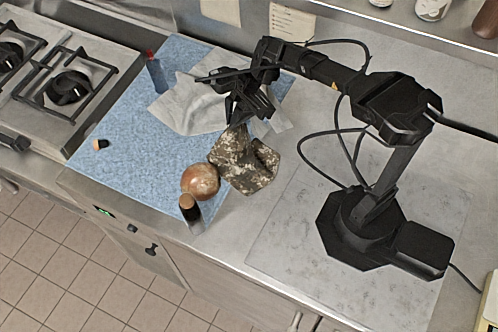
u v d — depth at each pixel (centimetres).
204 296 157.6
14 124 131.8
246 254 101.7
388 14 75.1
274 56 83.3
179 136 118.3
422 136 65.6
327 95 123.5
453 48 72.3
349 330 97.0
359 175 84.1
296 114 120.8
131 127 120.4
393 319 91.7
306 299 96.1
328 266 97.8
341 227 95.9
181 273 144.0
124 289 179.2
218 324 171.0
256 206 107.6
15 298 179.2
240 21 123.0
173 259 125.7
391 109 63.8
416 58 105.2
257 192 109.5
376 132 116.8
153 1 133.5
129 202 109.6
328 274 96.9
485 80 101.2
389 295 94.2
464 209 103.2
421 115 65.0
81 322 173.5
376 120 64.7
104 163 115.0
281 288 97.5
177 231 105.2
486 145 113.4
